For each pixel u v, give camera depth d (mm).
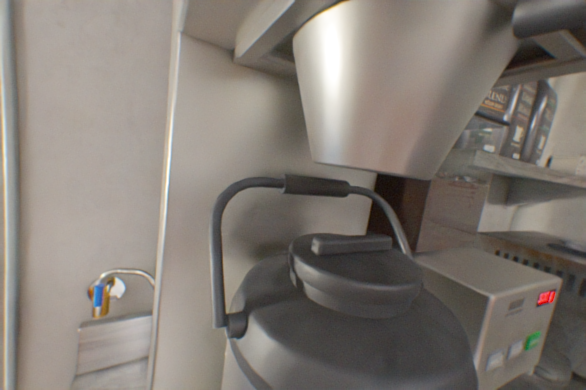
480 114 395
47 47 412
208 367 332
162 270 281
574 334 715
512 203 1276
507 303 308
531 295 341
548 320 394
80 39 428
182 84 255
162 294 286
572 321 719
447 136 170
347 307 182
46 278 468
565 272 733
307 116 204
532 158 767
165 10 473
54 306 482
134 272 471
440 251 431
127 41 456
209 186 288
